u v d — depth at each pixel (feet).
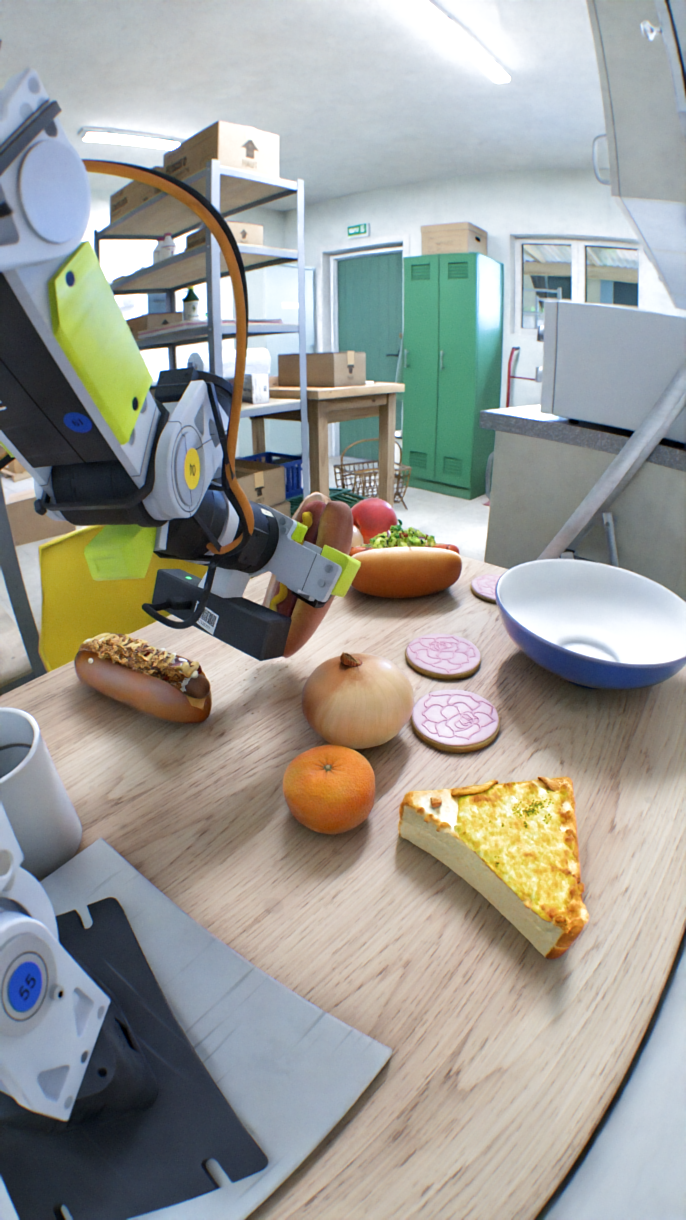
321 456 6.952
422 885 0.939
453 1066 0.582
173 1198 0.314
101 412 0.553
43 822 0.859
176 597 1.232
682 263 3.237
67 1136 0.369
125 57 3.626
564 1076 0.527
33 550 9.515
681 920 0.757
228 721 1.416
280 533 1.234
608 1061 0.531
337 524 1.442
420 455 12.181
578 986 0.685
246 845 1.036
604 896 0.857
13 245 0.301
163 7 2.689
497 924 0.839
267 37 3.742
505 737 1.336
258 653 1.139
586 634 1.696
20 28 2.214
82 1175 0.313
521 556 3.756
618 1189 0.257
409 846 1.033
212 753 1.298
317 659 1.696
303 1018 0.646
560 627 1.724
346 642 1.788
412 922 0.861
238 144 4.315
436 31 3.542
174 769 1.239
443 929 0.841
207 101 5.494
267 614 1.163
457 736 1.312
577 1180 0.357
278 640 1.167
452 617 1.935
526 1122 0.463
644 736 1.286
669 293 4.717
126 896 0.844
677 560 2.926
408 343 11.113
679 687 1.474
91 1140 0.374
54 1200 0.257
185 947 0.758
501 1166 0.396
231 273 0.696
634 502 3.008
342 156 8.616
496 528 3.814
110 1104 0.388
